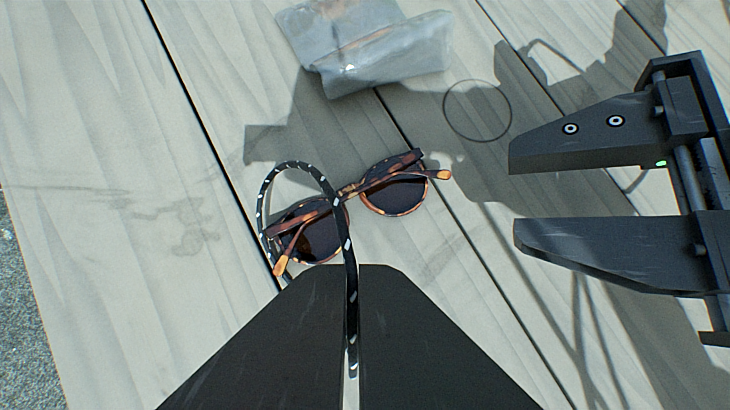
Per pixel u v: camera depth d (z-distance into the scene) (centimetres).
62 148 22.6
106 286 20.4
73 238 21.1
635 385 21.6
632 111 15.8
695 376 22.2
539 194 25.0
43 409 78.4
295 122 24.8
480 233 23.6
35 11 25.5
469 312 22.0
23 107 23.2
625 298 23.3
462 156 25.3
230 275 21.3
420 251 22.9
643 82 17.3
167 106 24.2
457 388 5.6
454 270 22.8
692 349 22.7
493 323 22.0
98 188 22.1
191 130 23.9
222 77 25.4
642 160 16.4
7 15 25.2
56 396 79.4
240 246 21.9
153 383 19.2
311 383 5.6
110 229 21.4
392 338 6.8
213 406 5.1
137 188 22.3
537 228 15.6
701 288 12.3
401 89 26.5
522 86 27.7
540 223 15.6
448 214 23.9
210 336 20.2
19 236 20.8
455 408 5.2
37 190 21.7
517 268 23.2
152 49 25.5
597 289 23.3
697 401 21.7
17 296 84.7
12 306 83.9
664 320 23.1
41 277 20.3
